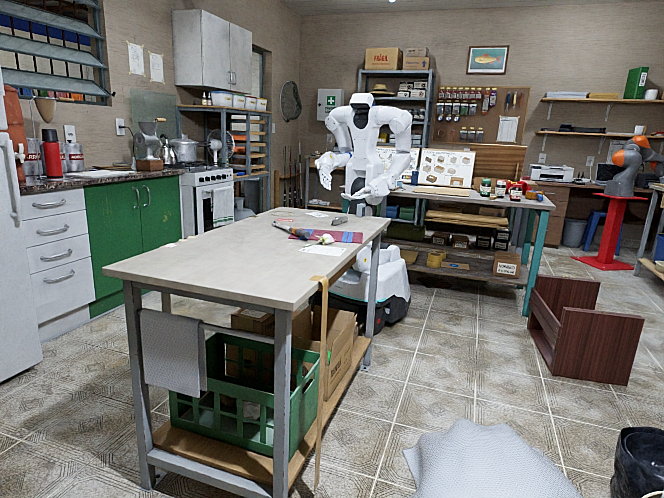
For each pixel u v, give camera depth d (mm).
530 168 5115
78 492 1428
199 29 3484
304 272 1253
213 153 3895
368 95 2385
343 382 1824
